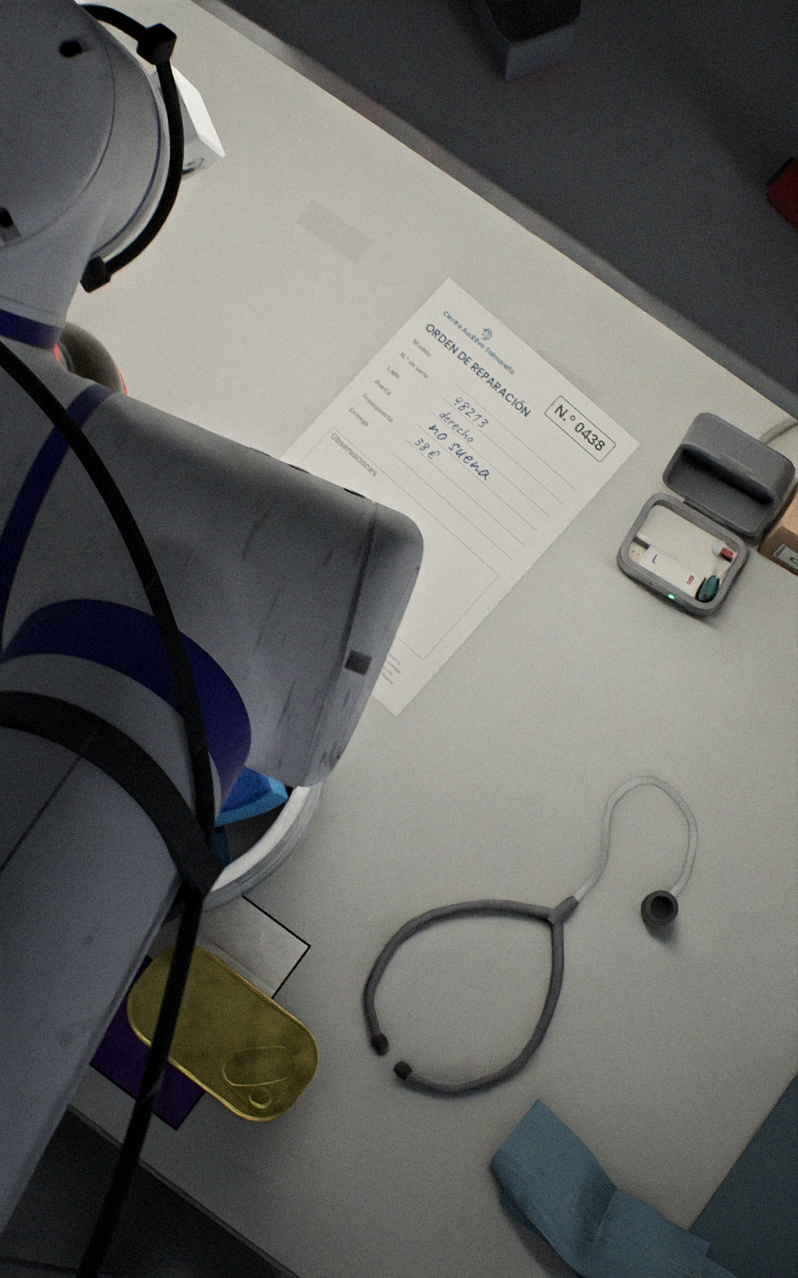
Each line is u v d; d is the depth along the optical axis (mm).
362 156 1254
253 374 1231
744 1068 1164
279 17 800
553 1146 1144
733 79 796
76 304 1238
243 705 678
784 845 1185
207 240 1245
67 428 662
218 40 1267
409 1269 1145
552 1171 1138
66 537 689
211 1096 1161
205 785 645
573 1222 1139
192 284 1240
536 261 1243
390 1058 1165
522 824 1187
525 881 1182
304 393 1229
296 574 687
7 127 673
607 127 792
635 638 1205
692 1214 1150
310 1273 1145
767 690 1200
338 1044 1166
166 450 704
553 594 1209
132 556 655
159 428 713
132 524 656
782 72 797
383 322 1237
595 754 1194
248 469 709
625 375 1231
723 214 787
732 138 792
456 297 1238
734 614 1208
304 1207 1151
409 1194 1152
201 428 729
